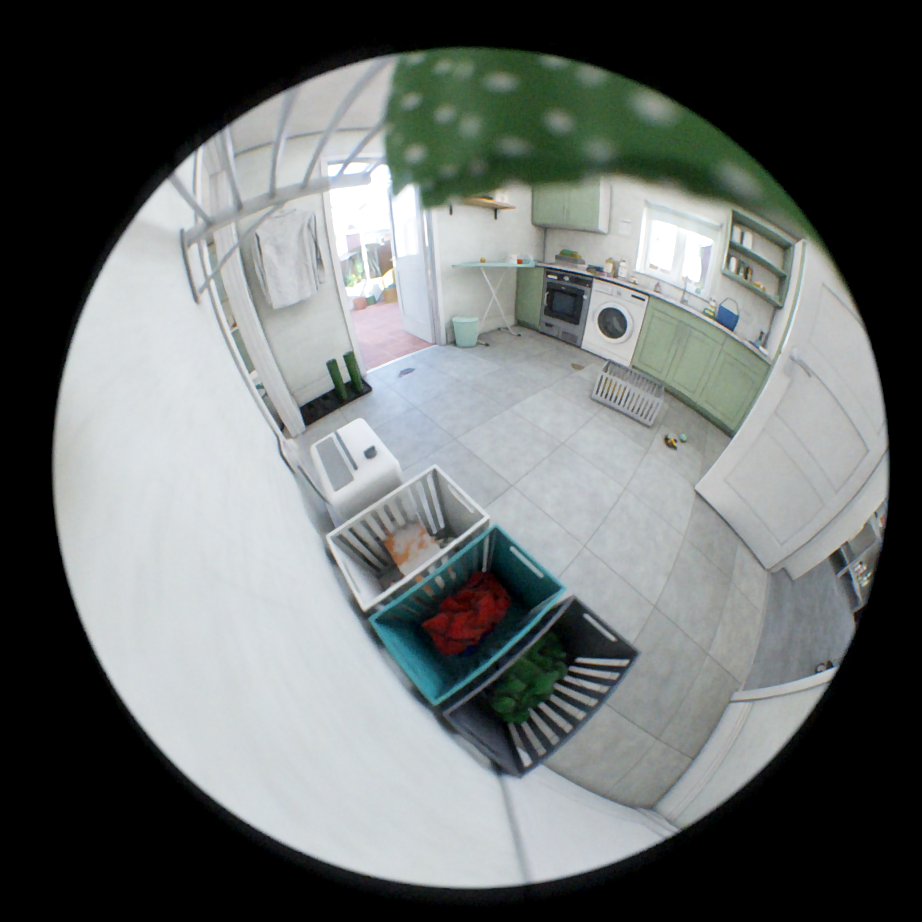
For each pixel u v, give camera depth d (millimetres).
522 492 1137
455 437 1400
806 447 316
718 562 758
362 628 410
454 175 75
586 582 832
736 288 826
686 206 631
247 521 242
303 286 1076
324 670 187
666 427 1465
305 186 167
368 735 137
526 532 1000
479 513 612
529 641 401
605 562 878
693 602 671
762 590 542
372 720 170
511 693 458
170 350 114
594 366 2072
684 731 263
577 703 346
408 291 2263
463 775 154
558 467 1232
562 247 2063
